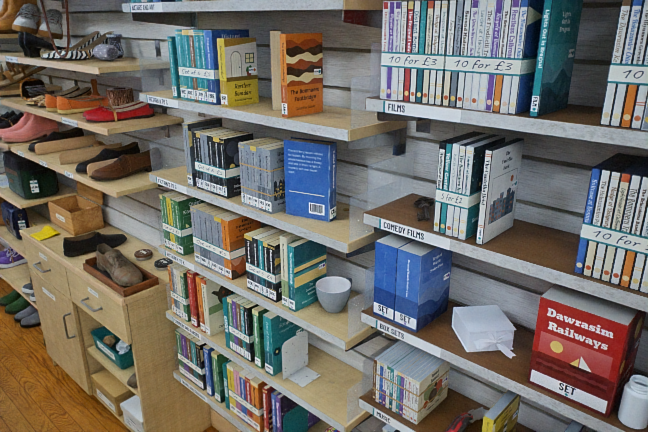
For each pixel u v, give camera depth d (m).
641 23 0.781
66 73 2.604
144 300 2.069
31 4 2.285
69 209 2.786
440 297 1.286
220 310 1.878
